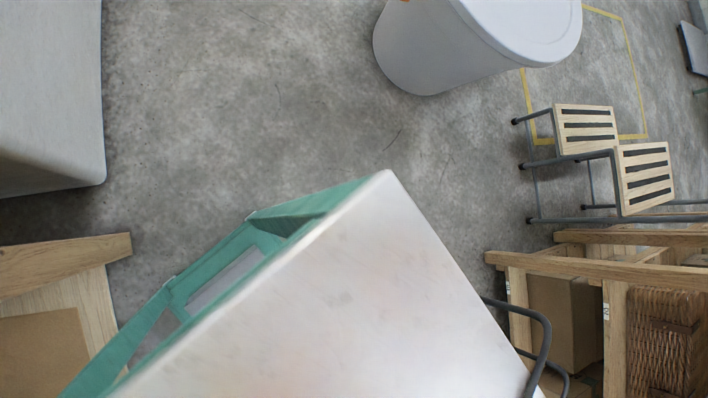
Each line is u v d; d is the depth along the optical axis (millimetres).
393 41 1021
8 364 612
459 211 1298
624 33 1894
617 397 862
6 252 332
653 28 2097
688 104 2251
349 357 141
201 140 977
